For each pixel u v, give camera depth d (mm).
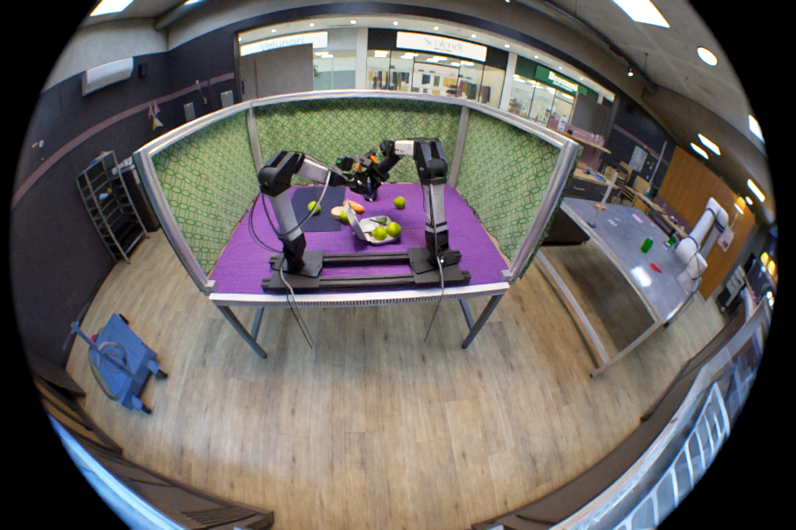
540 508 349
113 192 1273
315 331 1433
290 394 1088
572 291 1799
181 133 541
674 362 963
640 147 3266
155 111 1861
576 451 750
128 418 536
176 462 518
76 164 674
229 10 1529
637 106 2587
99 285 1200
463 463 838
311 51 3082
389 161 971
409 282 858
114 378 596
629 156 3475
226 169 966
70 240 730
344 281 830
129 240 1609
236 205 1101
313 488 690
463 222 1251
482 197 1265
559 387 1128
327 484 721
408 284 870
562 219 2031
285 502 588
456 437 960
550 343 1400
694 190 1654
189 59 1841
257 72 3138
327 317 1526
